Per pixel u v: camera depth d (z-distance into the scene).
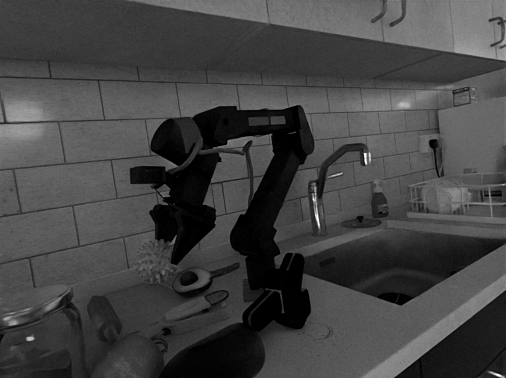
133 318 0.599
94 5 0.513
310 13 0.700
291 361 0.408
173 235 0.550
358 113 1.266
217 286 0.708
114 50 0.696
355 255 1.049
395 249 1.120
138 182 0.459
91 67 0.752
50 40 0.611
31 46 0.625
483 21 1.163
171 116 0.854
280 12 0.655
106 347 0.505
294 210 1.078
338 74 1.169
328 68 1.071
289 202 1.067
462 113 1.467
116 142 0.778
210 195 0.911
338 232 1.051
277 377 0.382
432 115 1.562
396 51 0.983
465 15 1.089
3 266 0.655
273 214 0.641
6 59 0.665
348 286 1.021
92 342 0.527
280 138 0.748
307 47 0.841
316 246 0.959
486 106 1.384
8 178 0.662
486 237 0.880
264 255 0.608
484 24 1.167
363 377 0.364
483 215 1.001
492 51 1.199
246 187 0.977
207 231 0.478
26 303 0.324
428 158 1.534
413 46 0.918
